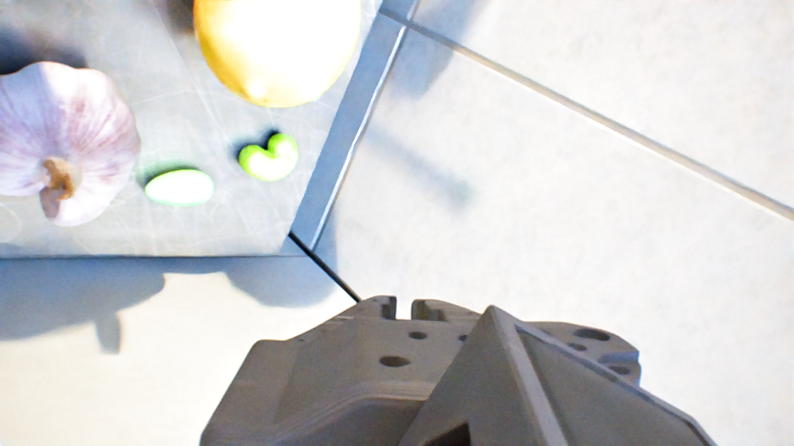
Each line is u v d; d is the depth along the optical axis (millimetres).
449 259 328
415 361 93
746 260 237
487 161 315
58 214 218
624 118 269
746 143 238
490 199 313
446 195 331
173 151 277
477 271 316
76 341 246
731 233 240
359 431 86
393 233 355
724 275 242
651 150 263
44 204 230
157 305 288
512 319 75
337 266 384
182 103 268
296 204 341
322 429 86
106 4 229
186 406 239
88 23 228
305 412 87
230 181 305
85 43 231
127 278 297
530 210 298
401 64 355
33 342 236
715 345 243
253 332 300
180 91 264
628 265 266
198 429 231
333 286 375
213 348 277
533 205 297
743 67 240
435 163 337
